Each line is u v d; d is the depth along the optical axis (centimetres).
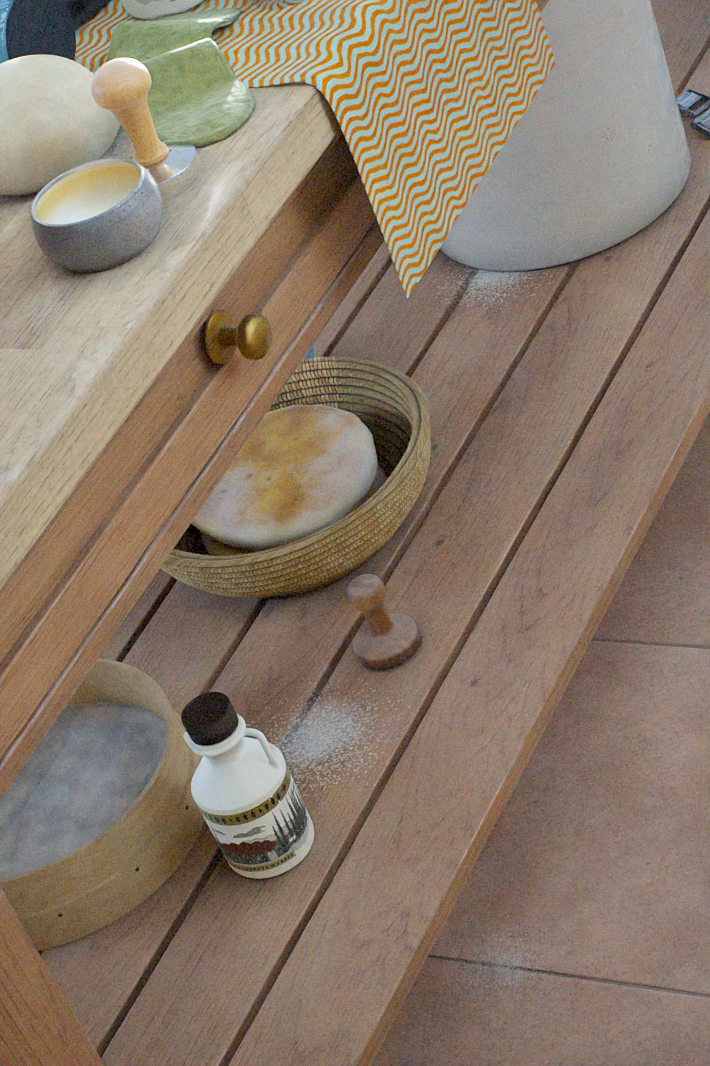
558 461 245.7
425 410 242.3
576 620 227.2
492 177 264.9
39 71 176.7
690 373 249.6
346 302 279.0
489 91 198.0
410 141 187.9
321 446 244.3
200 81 180.6
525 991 223.4
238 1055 200.5
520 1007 222.2
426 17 189.3
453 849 210.3
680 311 258.1
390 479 235.9
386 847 212.9
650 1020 216.6
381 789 219.9
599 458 243.9
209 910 213.8
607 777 240.3
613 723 245.6
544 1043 218.4
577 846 234.8
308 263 187.0
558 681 222.4
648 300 261.4
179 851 218.9
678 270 263.7
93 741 235.5
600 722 246.3
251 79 181.5
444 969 228.3
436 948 230.6
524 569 234.8
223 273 169.6
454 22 192.9
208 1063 200.8
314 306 187.9
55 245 166.2
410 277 188.7
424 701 225.6
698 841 230.5
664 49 299.1
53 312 165.5
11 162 176.3
